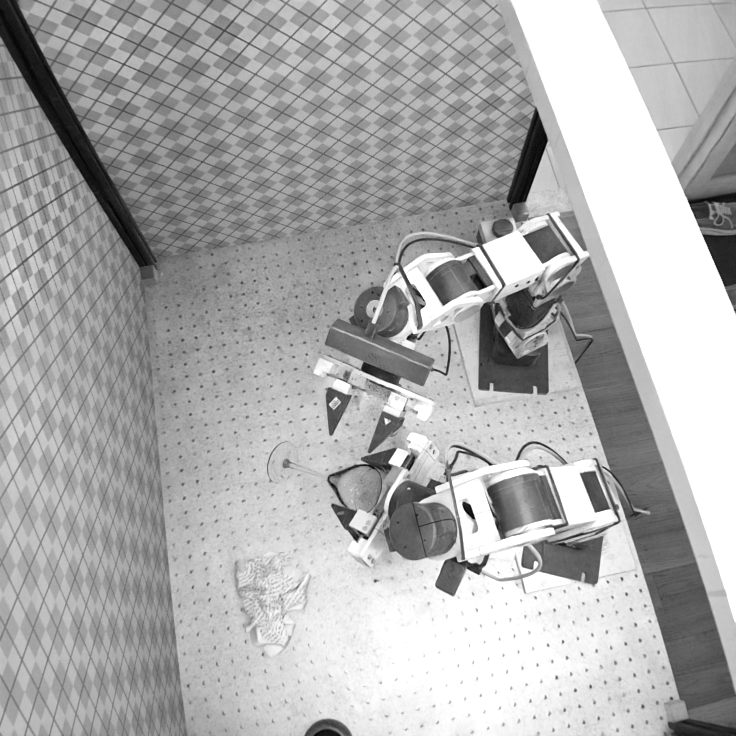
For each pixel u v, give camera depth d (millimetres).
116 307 1161
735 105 2039
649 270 241
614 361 2231
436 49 1038
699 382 226
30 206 854
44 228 891
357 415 1288
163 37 920
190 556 1206
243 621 1157
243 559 1185
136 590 993
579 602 1169
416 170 1307
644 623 1156
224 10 901
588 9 286
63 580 751
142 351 1278
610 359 2233
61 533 771
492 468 711
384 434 894
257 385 1310
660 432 229
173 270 1399
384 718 1104
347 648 1142
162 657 1052
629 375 2213
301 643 1145
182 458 1258
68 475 824
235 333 1349
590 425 1282
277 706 1110
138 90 997
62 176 999
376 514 811
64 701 684
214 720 1101
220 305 1371
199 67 981
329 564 1191
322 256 1412
